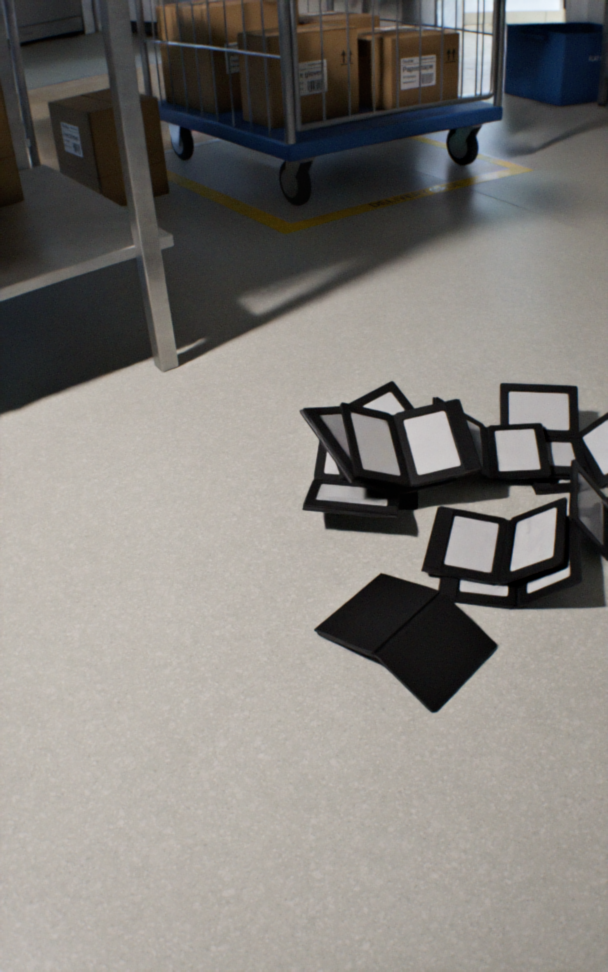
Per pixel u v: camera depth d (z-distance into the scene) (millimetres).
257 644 829
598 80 2876
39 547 961
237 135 1875
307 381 1240
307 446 1104
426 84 1977
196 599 884
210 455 1097
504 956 557
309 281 1540
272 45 1718
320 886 616
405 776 697
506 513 975
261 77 1793
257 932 585
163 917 596
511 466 1016
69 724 753
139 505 1018
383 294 1480
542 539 872
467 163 2128
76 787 697
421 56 1917
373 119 1891
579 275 1533
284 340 1350
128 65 977
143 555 943
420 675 767
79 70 4153
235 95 2029
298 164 1799
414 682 761
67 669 809
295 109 1678
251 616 860
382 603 838
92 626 856
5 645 836
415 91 1968
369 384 1226
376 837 650
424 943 571
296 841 650
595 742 710
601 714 735
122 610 874
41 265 1125
